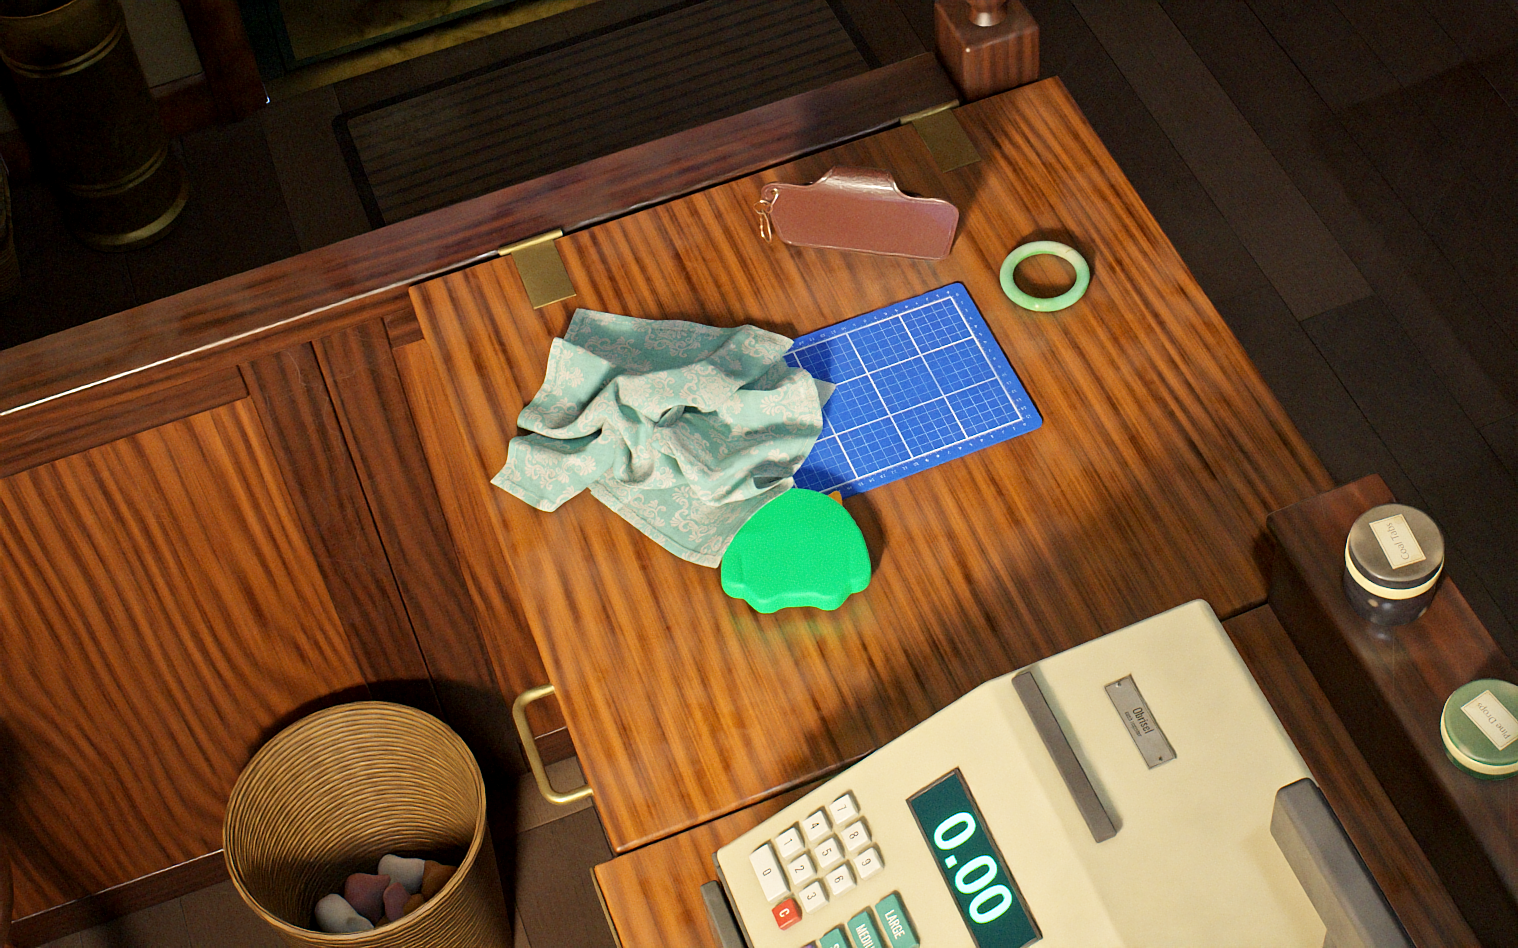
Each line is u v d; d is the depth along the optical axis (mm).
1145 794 1496
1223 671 1558
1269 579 1843
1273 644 1801
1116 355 2011
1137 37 3632
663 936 1651
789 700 1786
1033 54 2235
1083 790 1494
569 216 2155
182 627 2347
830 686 1793
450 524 2404
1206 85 3551
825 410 1980
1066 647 1808
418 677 2558
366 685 2533
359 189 3473
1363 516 1653
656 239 2130
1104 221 2121
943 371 2004
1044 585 1850
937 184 2163
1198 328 2028
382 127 3559
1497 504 2986
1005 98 2238
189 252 3401
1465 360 3156
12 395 2031
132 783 2489
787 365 2017
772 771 1743
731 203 2158
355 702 2457
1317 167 3422
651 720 1778
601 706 1789
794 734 1765
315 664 2473
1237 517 1887
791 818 1566
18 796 2427
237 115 3582
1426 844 1656
